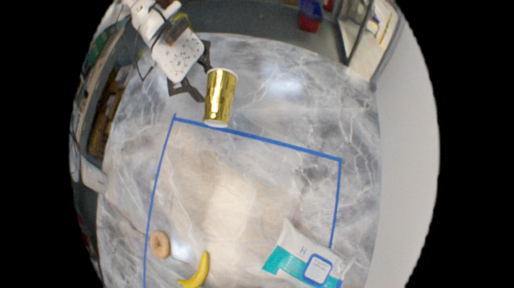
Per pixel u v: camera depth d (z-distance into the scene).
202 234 0.496
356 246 0.469
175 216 0.510
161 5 2.353
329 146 0.570
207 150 0.570
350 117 0.602
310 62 0.673
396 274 0.241
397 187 0.402
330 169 0.548
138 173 0.548
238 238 0.495
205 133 0.586
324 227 0.497
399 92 0.417
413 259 0.167
